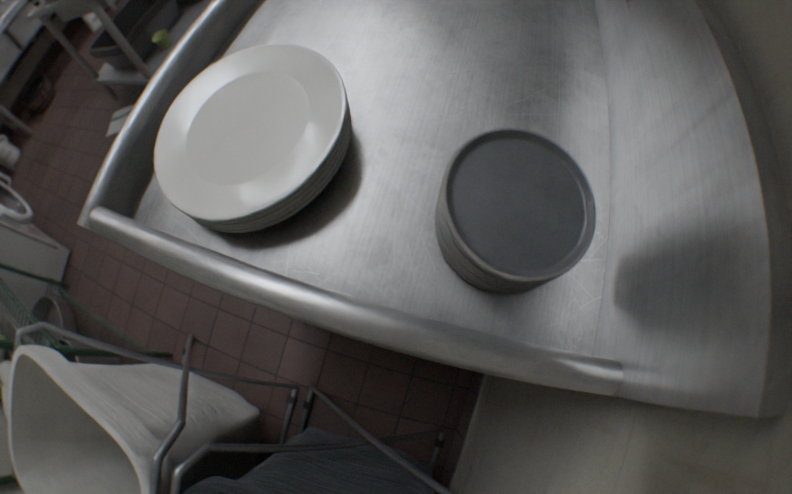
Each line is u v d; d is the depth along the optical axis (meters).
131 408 0.495
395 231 0.403
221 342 1.183
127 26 1.305
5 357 0.527
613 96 0.447
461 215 0.327
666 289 0.256
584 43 0.506
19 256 0.907
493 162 0.342
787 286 0.131
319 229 0.403
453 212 0.326
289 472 0.561
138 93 1.555
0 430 0.415
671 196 0.275
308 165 0.357
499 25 0.509
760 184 0.153
